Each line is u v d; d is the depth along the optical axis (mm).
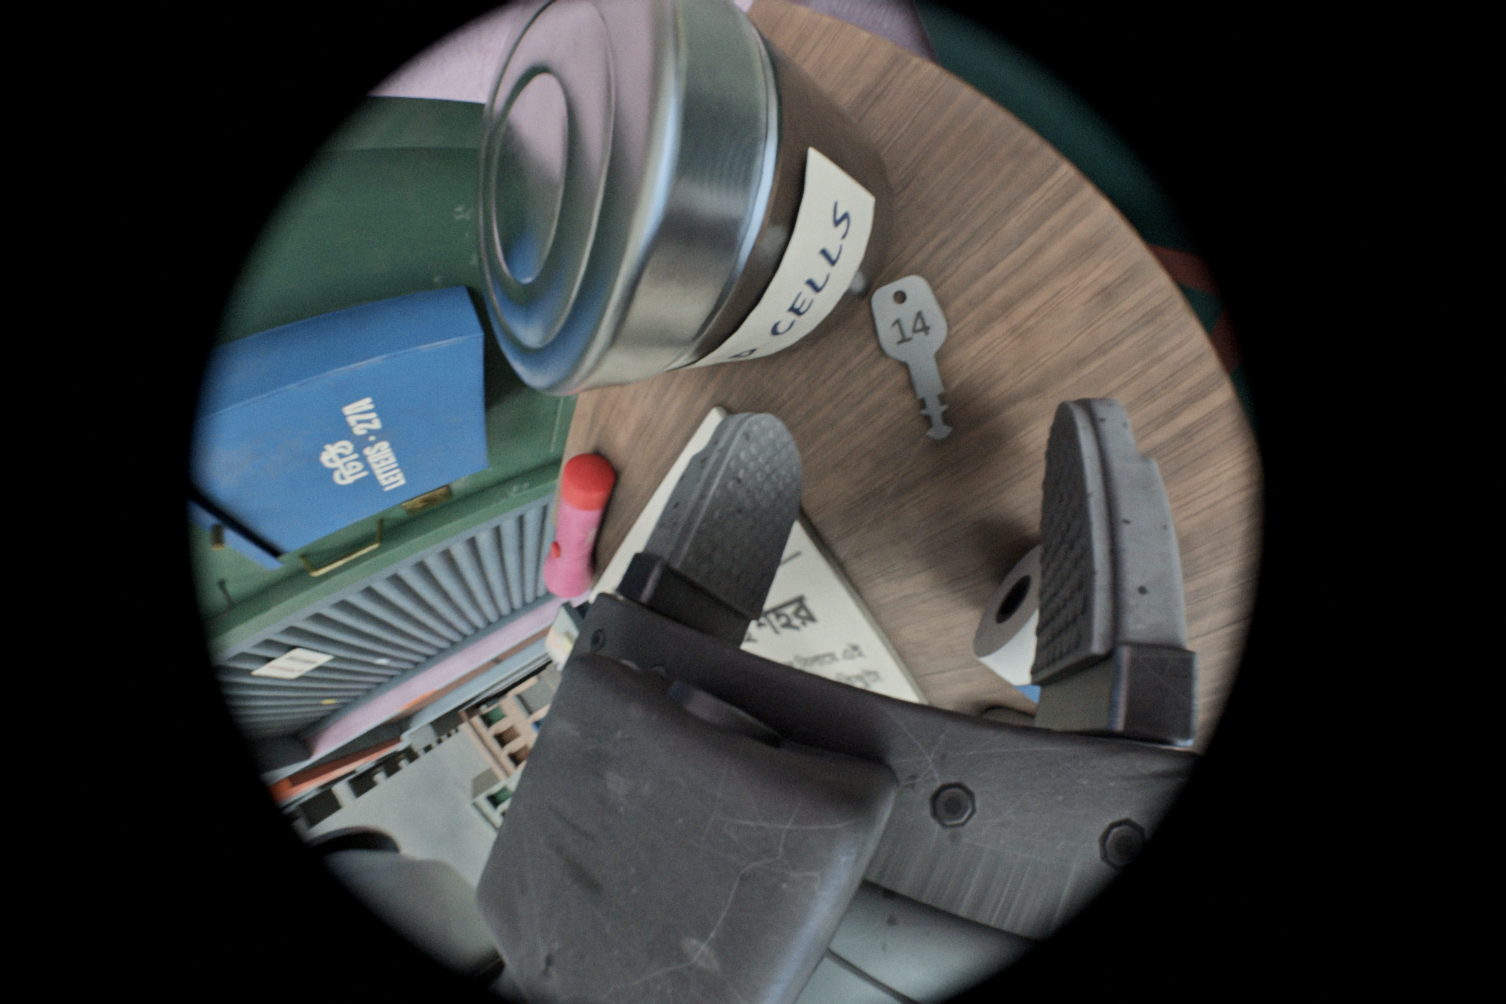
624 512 270
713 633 87
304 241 128
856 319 106
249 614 286
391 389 236
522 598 1589
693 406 175
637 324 53
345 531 402
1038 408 78
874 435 118
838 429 127
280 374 148
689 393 173
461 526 599
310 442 199
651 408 199
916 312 90
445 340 243
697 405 173
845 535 142
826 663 169
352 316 198
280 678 504
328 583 398
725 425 90
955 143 61
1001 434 88
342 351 185
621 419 225
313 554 371
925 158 68
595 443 263
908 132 67
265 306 134
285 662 476
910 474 114
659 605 73
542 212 51
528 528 969
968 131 57
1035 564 81
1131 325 52
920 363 96
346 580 433
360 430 238
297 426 178
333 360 179
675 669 51
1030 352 74
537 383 76
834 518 143
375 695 1128
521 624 1745
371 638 770
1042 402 76
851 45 59
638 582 73
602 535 320
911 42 139
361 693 1055
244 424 134
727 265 52
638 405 206
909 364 98
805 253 64
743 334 79
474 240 243
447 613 1054
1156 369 50
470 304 271
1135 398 57
